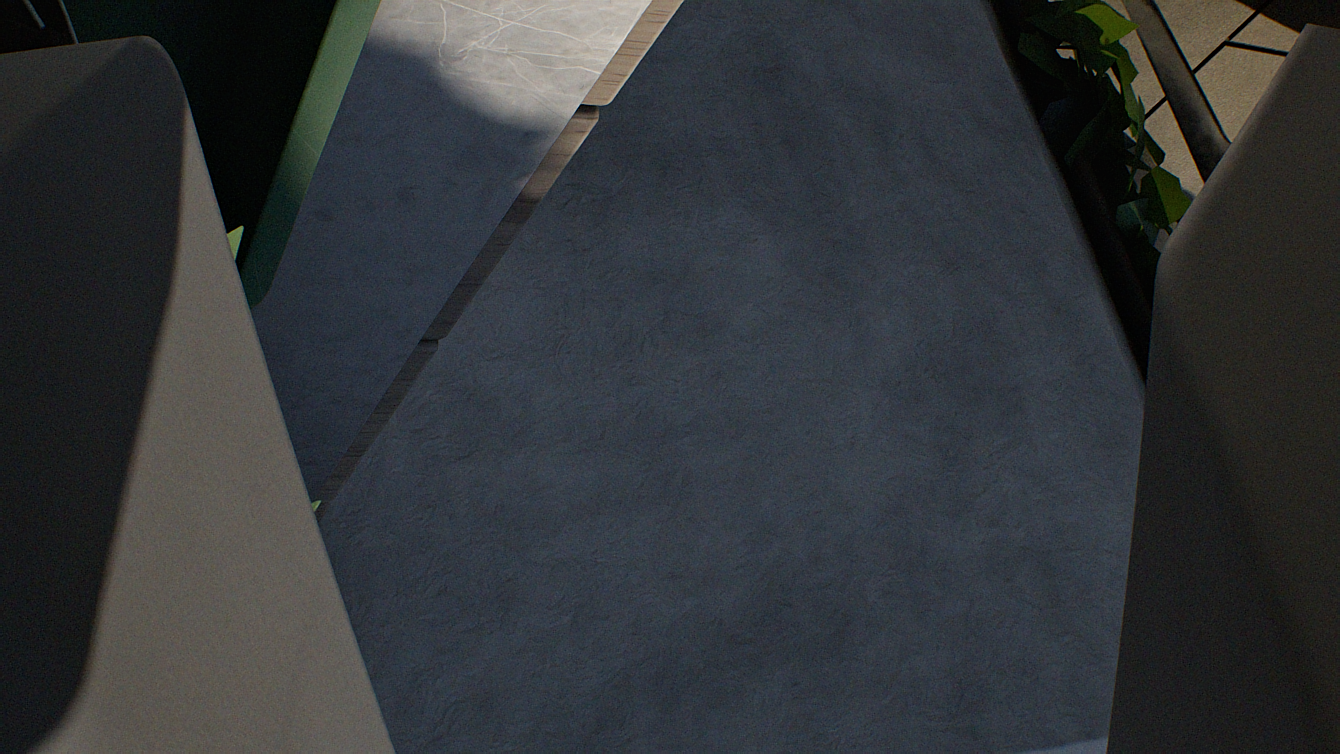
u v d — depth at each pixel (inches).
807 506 34.80
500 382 32.98
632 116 38.05
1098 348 41.24
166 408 2.67
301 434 21.52
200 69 14.20
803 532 34.43
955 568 35.74
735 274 37.07
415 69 15.33
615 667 31.00
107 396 2.44
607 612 31.50
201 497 2.79
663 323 35.50
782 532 34.20
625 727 30.47
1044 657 35.62
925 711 33.56
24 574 2.13
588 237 35.75
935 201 41.16
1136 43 83.95
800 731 32.05
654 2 15.38
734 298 36.71
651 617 31.87
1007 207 42.29
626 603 31.78
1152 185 45.58
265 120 13.36
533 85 16.01
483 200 17.62
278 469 3.21
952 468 37.10
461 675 29.55
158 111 2.70
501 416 32.60
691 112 38.94
